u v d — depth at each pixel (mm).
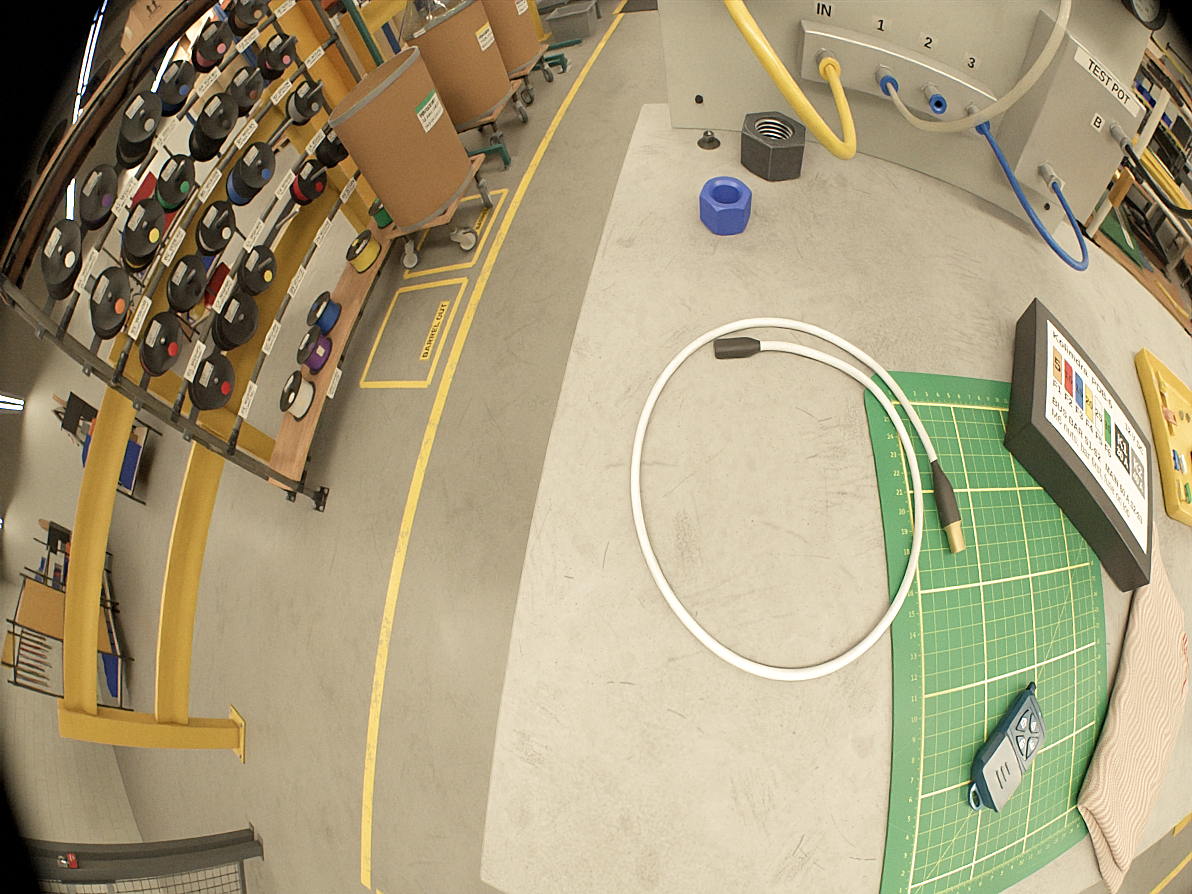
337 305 1419
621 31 2083
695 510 221
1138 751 99
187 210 658
